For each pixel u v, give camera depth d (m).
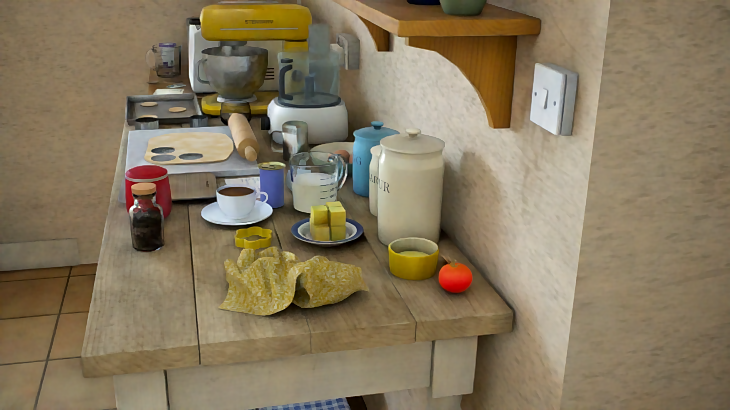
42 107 3.219
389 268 1.423
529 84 1.200
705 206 1.105
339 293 1.270
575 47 1.055
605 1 0.974
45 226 3.392
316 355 1.305
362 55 2.255
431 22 1.105
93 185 3.379
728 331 1.197
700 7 0.995
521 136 1.241
